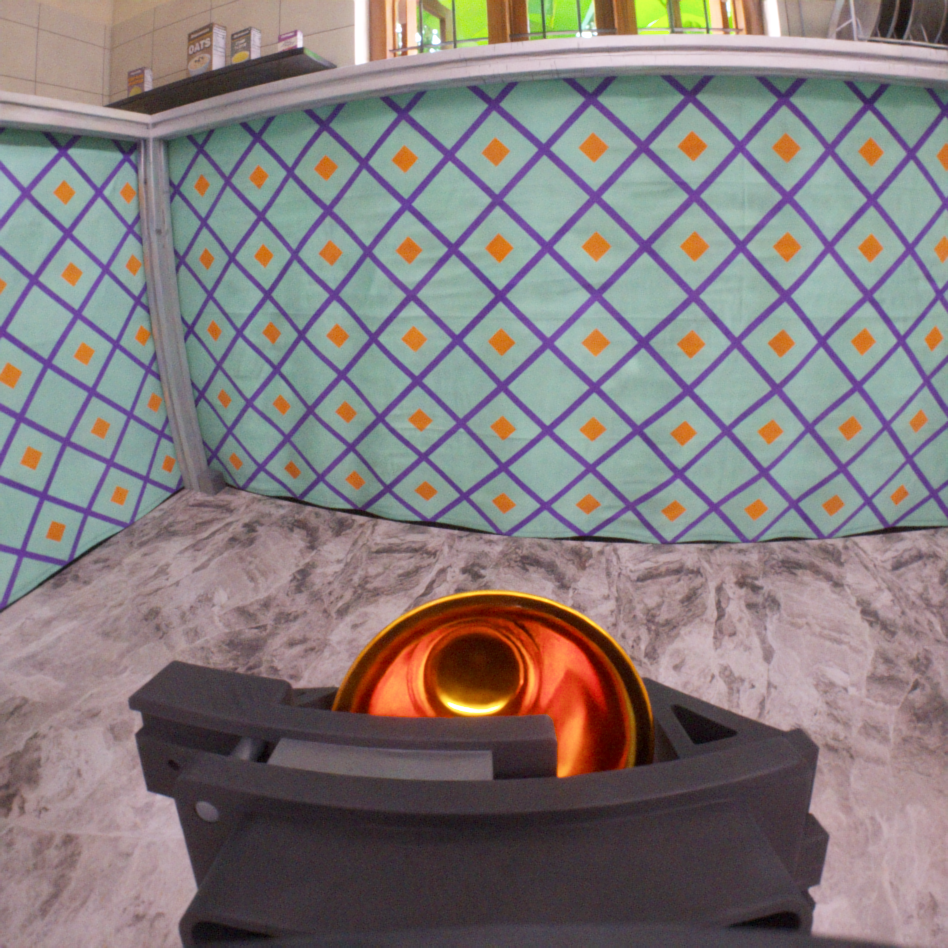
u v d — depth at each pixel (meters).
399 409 0.687
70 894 0.159
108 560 0.555
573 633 0.106
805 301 0.522
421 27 1.333
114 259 0.663
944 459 0.496
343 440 0.730
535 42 0.516
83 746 0.276
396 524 0.709
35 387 0.522
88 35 1.374
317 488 0.754
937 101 0.435
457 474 0.688
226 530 0.669
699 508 0.600
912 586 0.415
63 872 0.171
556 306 0.606
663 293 0.573
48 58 1.229
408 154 0.625
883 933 0.125
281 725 0.066
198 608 0.493
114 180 0.656
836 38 0.931
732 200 0.531
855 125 0.476
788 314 0.530
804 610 0.434
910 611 0.380
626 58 0.494
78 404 0.589
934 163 0.450
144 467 0.701
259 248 0.710
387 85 0.567
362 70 0.572
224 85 1.274
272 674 0.408
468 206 0.619
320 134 0.653
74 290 0.589
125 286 0.688
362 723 0.069
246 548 0.628
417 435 0.692
